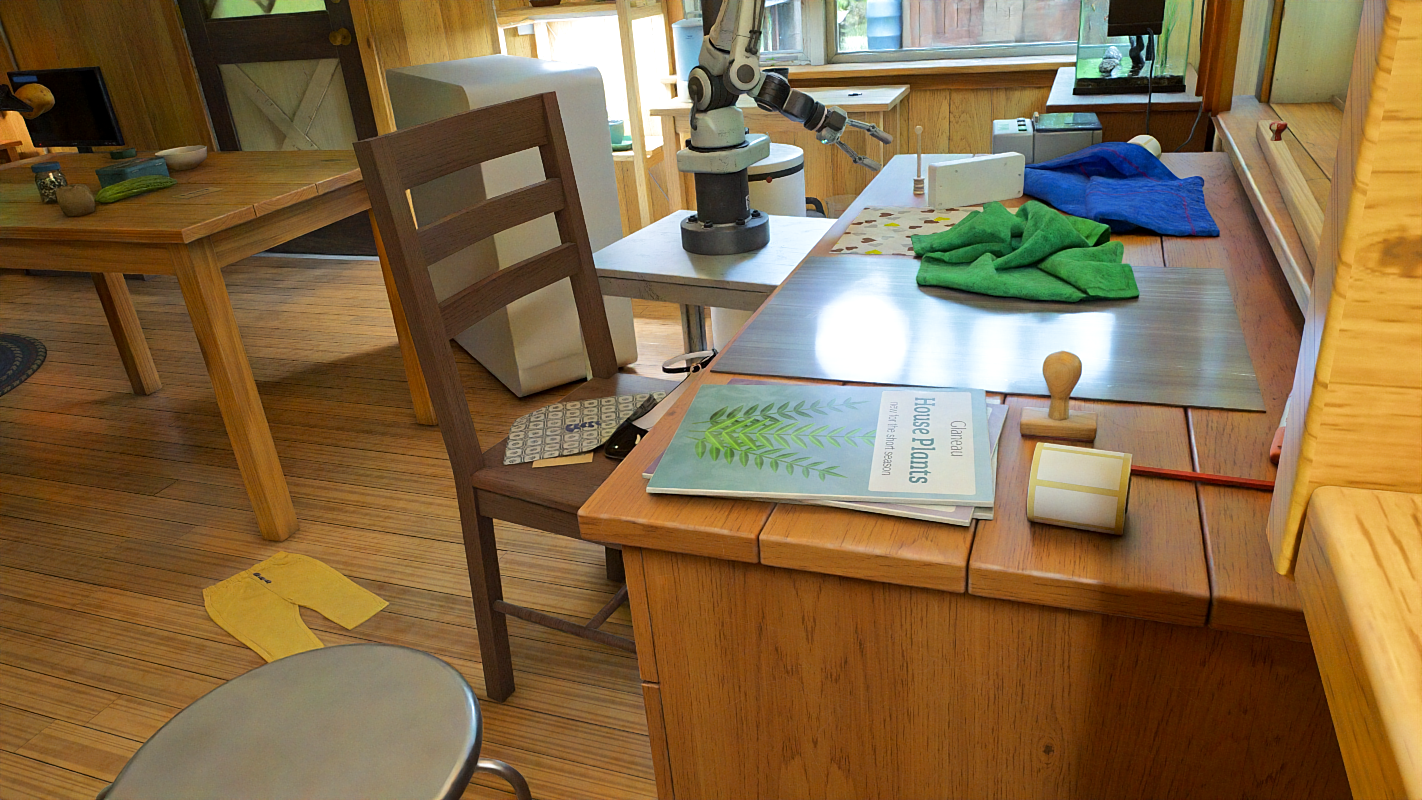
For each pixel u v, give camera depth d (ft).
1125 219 4.310
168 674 5.920
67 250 6.752
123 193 7.004
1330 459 0.564
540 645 5.890
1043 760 2.472
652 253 6.029
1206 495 2.401
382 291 12.709
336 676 3.455
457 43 12.276
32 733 5.536
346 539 7.179
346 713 3.277
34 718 5.651
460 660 5.818
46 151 15.533
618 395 5.494
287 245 14.697
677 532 2.484
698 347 7.237
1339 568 0.501
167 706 5.650
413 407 9.247
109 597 6.727
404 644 6.003
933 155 6.192
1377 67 0.480
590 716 5.304
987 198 5.039
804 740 2.732
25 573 7.105
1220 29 5.316
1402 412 0.540
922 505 2.404
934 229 4.677
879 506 2.415
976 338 3.398
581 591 6.356
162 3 13.526
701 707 2.818
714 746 2.869
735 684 2.732
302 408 9.442
